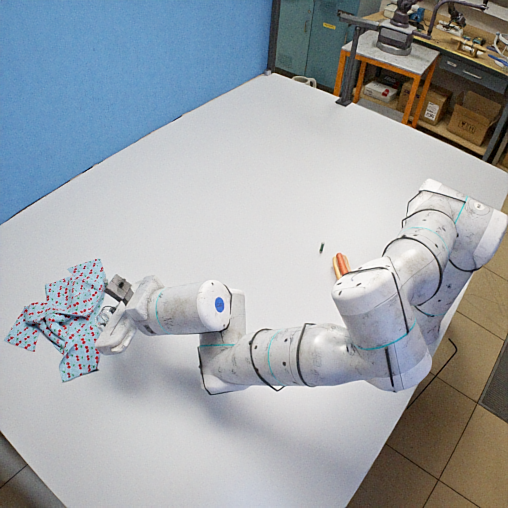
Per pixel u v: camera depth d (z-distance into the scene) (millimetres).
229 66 1867
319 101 1944
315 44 3588
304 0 3385
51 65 1171
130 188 1449
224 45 1765
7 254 1220
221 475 848
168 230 1322
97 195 1418
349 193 1492
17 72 1091
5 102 1112
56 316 1042
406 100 3273
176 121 1756
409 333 581
